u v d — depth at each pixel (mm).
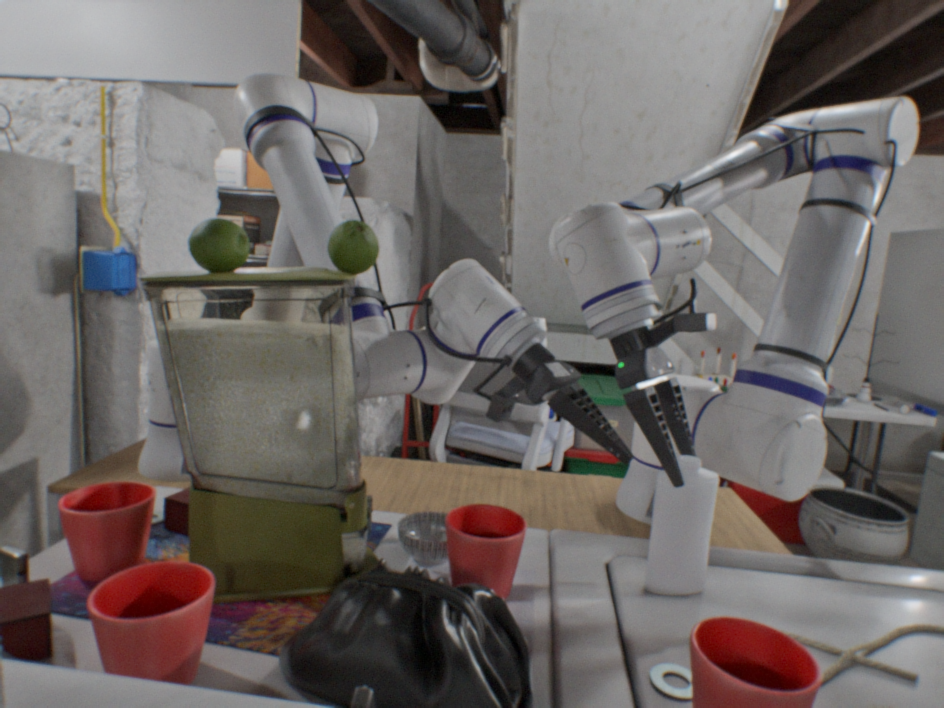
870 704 631
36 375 1519
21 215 1437
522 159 2651
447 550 852
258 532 738
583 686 635
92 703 340
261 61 1545
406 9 1619
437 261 4631
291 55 1536
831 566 940
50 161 1507
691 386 1230
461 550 762
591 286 820
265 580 751
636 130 2462
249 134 1079
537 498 1347
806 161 1213
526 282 3327
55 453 1602
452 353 879
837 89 3593
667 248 862
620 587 830
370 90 3580
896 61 2993
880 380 3588
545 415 2480
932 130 3997
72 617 698
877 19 2403
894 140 1083
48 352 1551
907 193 4245
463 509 839
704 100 2319
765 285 4434
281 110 1071
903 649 730
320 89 1172
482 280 922
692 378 1324
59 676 359
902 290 3444
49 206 1516
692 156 2531
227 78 1558
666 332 803
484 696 535
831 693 644
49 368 1558
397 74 3476
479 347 909
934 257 3182
